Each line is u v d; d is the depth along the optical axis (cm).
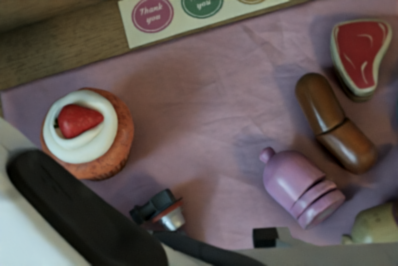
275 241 25.1
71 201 10.4
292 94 56.2
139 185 54.9
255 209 52.9
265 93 56.6
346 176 53.0
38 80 59.8
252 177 54.0
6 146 10.4
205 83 57.6
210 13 60.0
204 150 55.3
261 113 55.9
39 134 57.8
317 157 53.9
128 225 11.1
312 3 59.3
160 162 55.4
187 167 55.0
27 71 60.3
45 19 62.2
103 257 9.3
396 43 56.8
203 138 55.7
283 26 58.7
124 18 61.0
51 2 59.9
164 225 51.7
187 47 59.1
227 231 52.6
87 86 58.9
